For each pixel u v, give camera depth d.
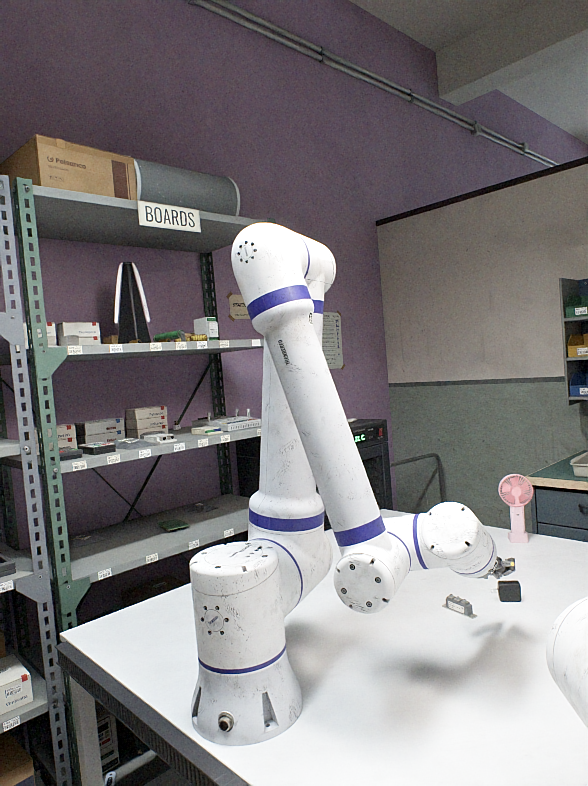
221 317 2.437
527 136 4.656
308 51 2.813
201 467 2.348
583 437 2.492
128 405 2.127
